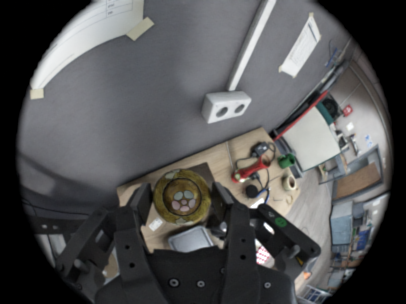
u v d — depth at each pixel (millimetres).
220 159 543
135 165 337
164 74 139
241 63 165
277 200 502
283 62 199
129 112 164
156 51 96
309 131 726
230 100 234
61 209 163
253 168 358
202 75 177
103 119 134
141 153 301
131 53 78
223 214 75
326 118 547
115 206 632
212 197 105
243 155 583
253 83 261
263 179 545
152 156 353
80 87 60
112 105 128
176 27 72
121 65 84
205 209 92
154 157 367
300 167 944
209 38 106
